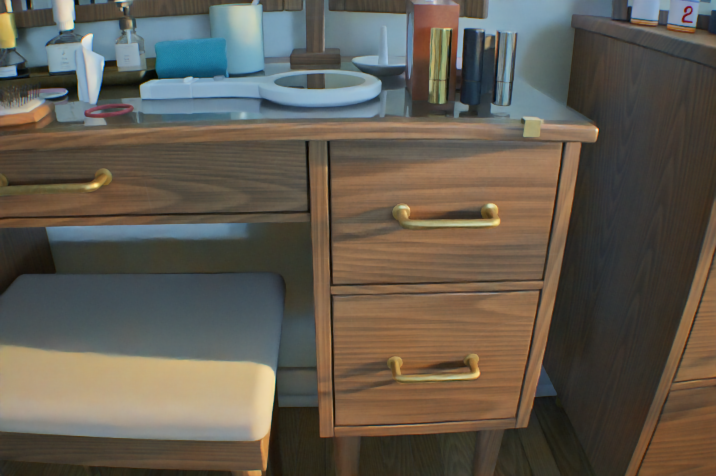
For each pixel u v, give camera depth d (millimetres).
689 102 606
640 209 734
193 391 602
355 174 552
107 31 886
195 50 653
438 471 1051
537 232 589
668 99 651
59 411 569
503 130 524
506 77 535
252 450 608
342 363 651
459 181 560
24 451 602
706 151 580
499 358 660
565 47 936
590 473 1030
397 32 916
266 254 1084
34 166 541
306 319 1153
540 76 957
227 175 558
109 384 605
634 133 742
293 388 1214
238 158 551
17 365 625
